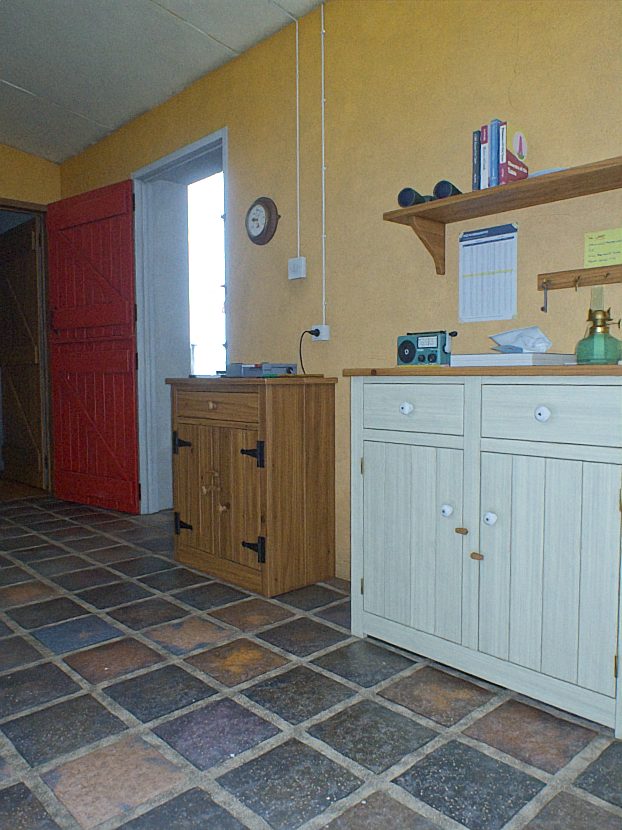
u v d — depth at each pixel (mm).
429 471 1783
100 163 3988
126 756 1383
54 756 1382
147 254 3749
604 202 1770
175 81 3203
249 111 2890
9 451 5053
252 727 1498
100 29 2835
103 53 3021
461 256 2115
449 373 1697
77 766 1346
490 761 1356
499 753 1389
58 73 3240
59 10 2729
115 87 3321
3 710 1574
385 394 1887
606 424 1422
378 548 1934
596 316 1495
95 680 1732
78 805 1222
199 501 2682
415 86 2217
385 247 2350
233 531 2515
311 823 1175
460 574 1723
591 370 1421
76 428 4110
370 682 1715
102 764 1354
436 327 2202
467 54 2061
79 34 2888
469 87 2062
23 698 1634
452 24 2096
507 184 1754
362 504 1974
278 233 2782
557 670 1532
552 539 1528
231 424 2491
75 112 3640
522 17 1917
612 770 1318
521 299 1966
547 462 1528
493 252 2028
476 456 1670
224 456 2536
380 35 2319
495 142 1830
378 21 2323
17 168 4247
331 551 2594
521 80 1930
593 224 1795
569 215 1844
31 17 2797
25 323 4681
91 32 2864
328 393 2545
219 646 1949
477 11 2027
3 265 5019
